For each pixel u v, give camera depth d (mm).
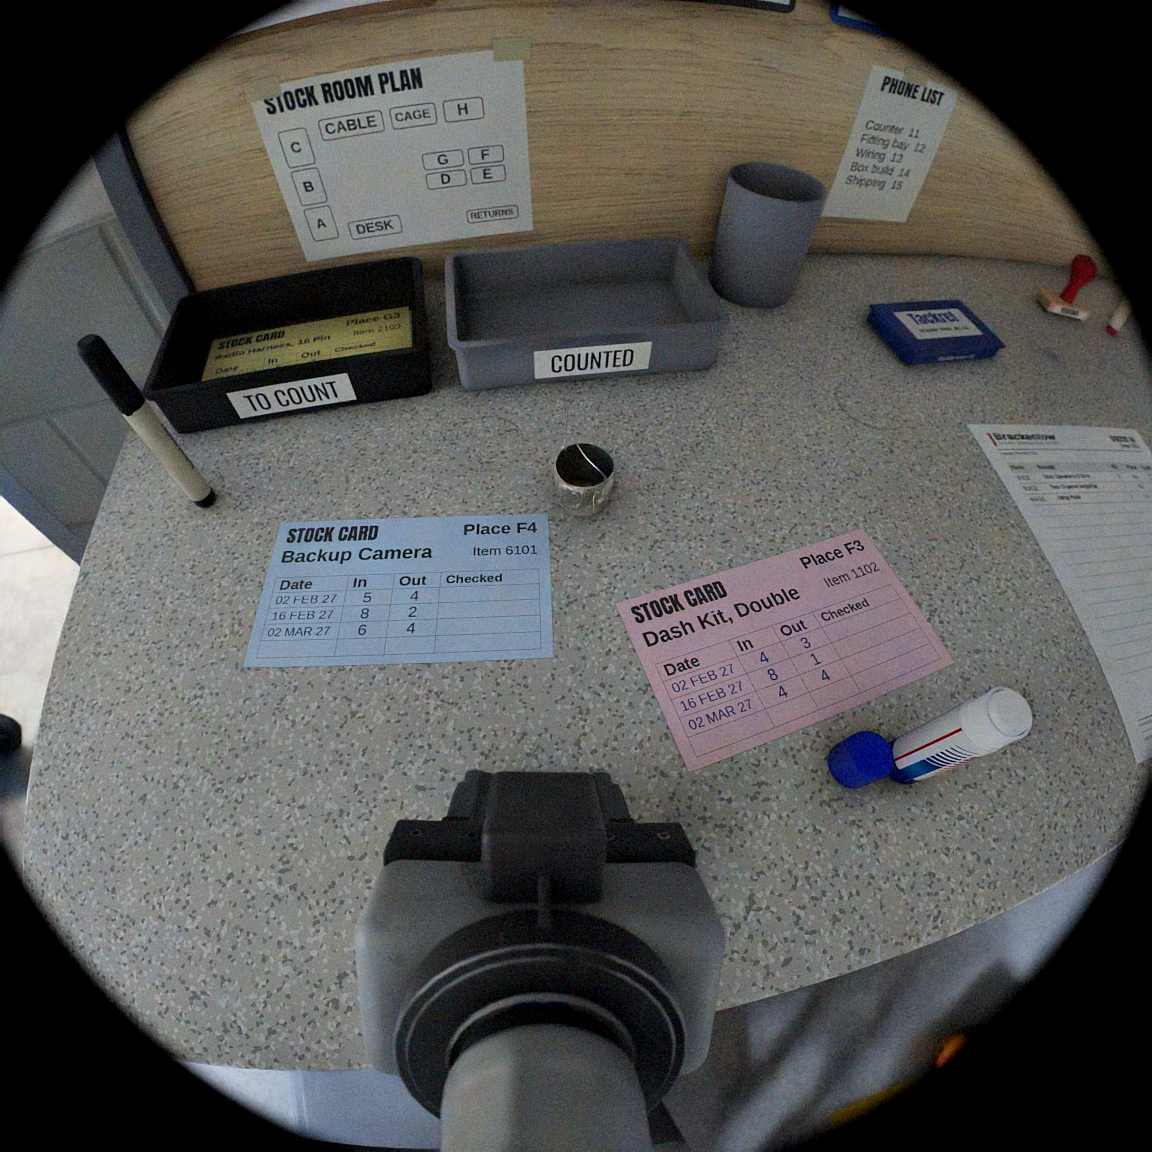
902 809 260
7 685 1211
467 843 162
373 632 311
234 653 303
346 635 310
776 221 415
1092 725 280
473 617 317
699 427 401
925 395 427
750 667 301
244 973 219
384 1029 124
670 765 274
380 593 325
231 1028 206
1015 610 321
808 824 258
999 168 466
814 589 328
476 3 325
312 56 333
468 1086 94
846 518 358
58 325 488
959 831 253
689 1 319
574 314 469
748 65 384
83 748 271
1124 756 268
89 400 574
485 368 403
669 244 466
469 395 418
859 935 230
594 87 389
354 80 355
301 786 266
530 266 467
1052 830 250
